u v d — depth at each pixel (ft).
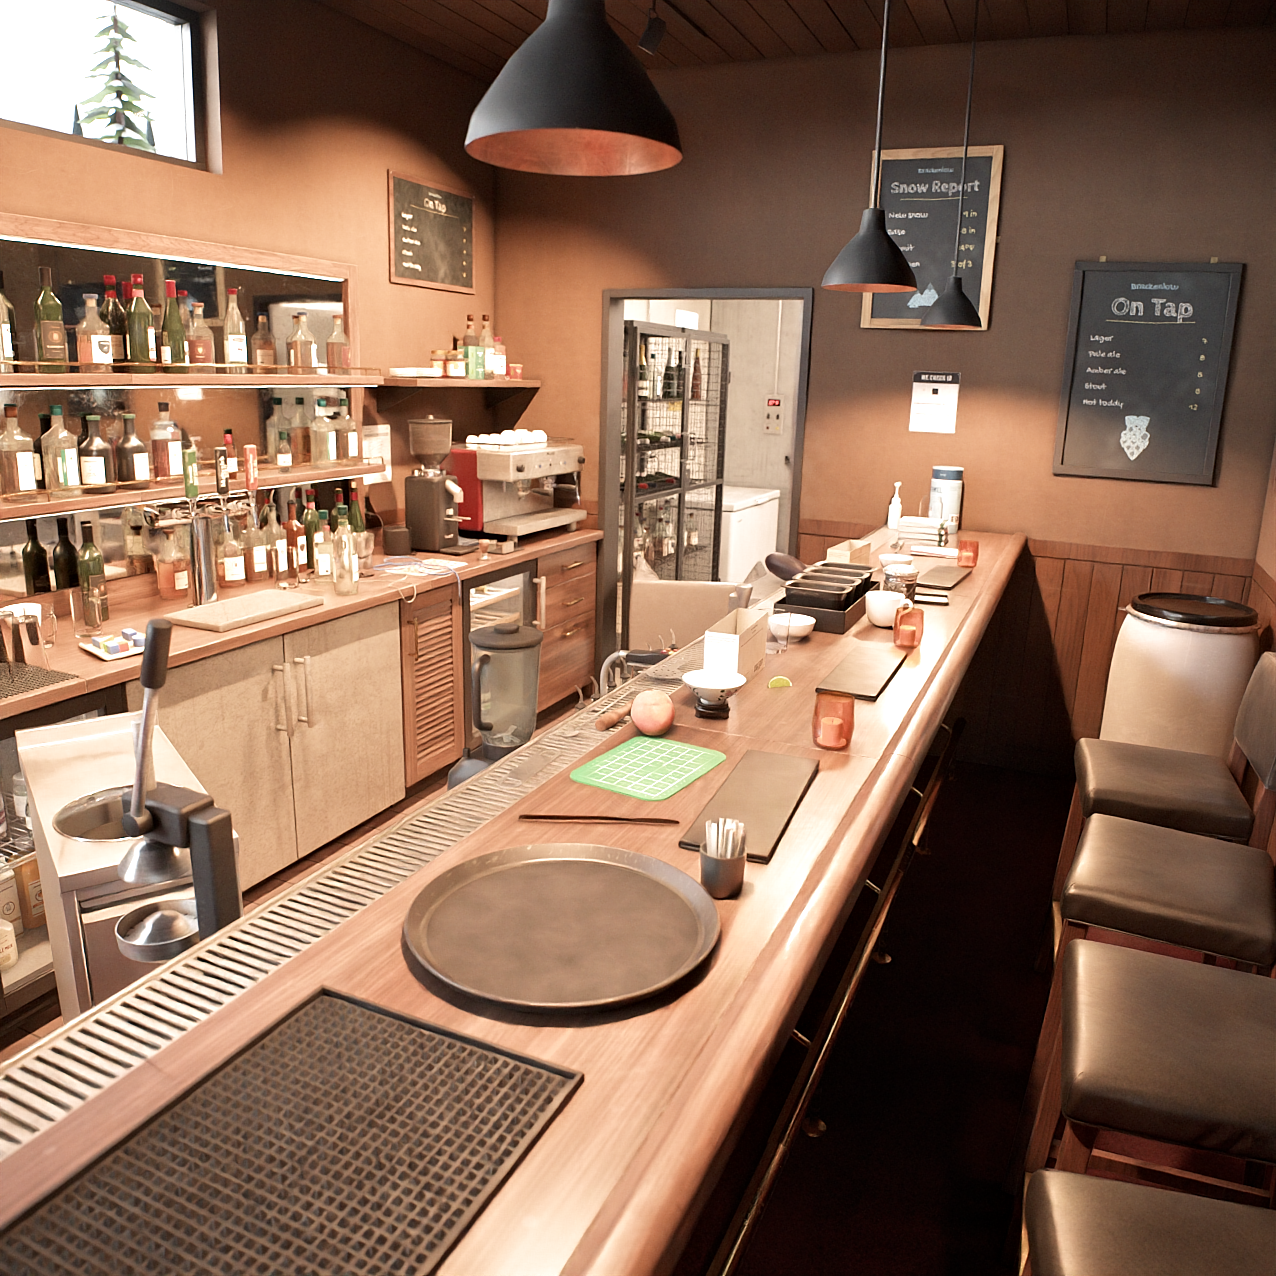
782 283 14.808
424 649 12.826
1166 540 13.444
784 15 12.409
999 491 14.203
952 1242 6.522
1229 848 6.813
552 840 4.451
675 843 4.459
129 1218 2.334
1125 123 12.549
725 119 14.609
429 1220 2.388
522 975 3.409
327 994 3.269
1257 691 8.120
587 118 2.927
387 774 12.395
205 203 11.168
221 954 3.518
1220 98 12.055
